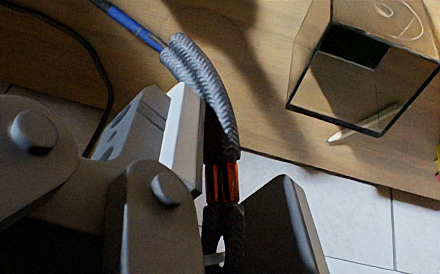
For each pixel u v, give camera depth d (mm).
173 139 66
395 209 460
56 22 326
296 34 306
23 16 329
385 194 470
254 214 103
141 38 321
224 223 85
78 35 336
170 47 102
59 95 415
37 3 315
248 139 425
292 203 95
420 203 475
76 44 350
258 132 412
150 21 317
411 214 461
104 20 322
